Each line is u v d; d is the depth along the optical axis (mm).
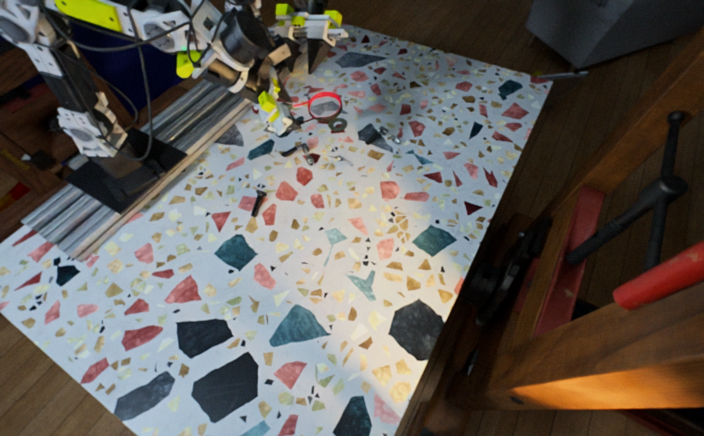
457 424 1118
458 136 912
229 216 800
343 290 691
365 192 823
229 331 655
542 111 2223
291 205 810
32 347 1523
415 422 1229
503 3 2978
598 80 2370
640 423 1186
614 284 1579
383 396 585
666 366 307
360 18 2933
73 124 670
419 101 994
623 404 420
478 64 1079
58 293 711
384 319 656
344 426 563
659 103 637
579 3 2073
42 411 1383
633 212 573
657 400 365
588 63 2253
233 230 778
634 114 720
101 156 752
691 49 597
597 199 835
